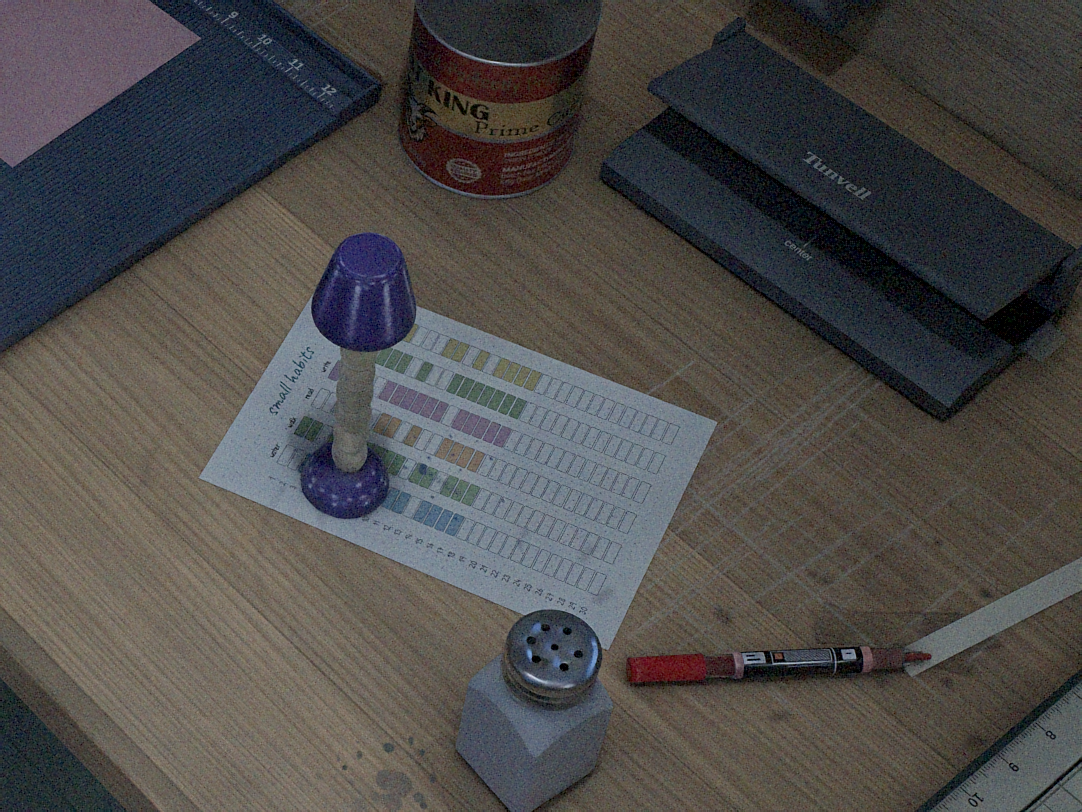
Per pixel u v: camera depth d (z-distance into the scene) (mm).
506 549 1190
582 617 1166
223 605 1175
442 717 1136
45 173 1328
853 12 1320
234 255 1305
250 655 1158
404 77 1380
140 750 1129
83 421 1242
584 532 1195
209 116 1350
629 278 1290
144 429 1238
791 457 1219
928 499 1203
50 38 1388
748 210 1290
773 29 1396
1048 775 1094
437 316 1277
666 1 1412
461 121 1286
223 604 1175
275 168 1337
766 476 1213
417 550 1191
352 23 1406
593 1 1270
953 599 1168
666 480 1212
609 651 1155
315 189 1332
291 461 1224
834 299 1254
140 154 1335
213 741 1131
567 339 1267
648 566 1183
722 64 1297
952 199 1242
